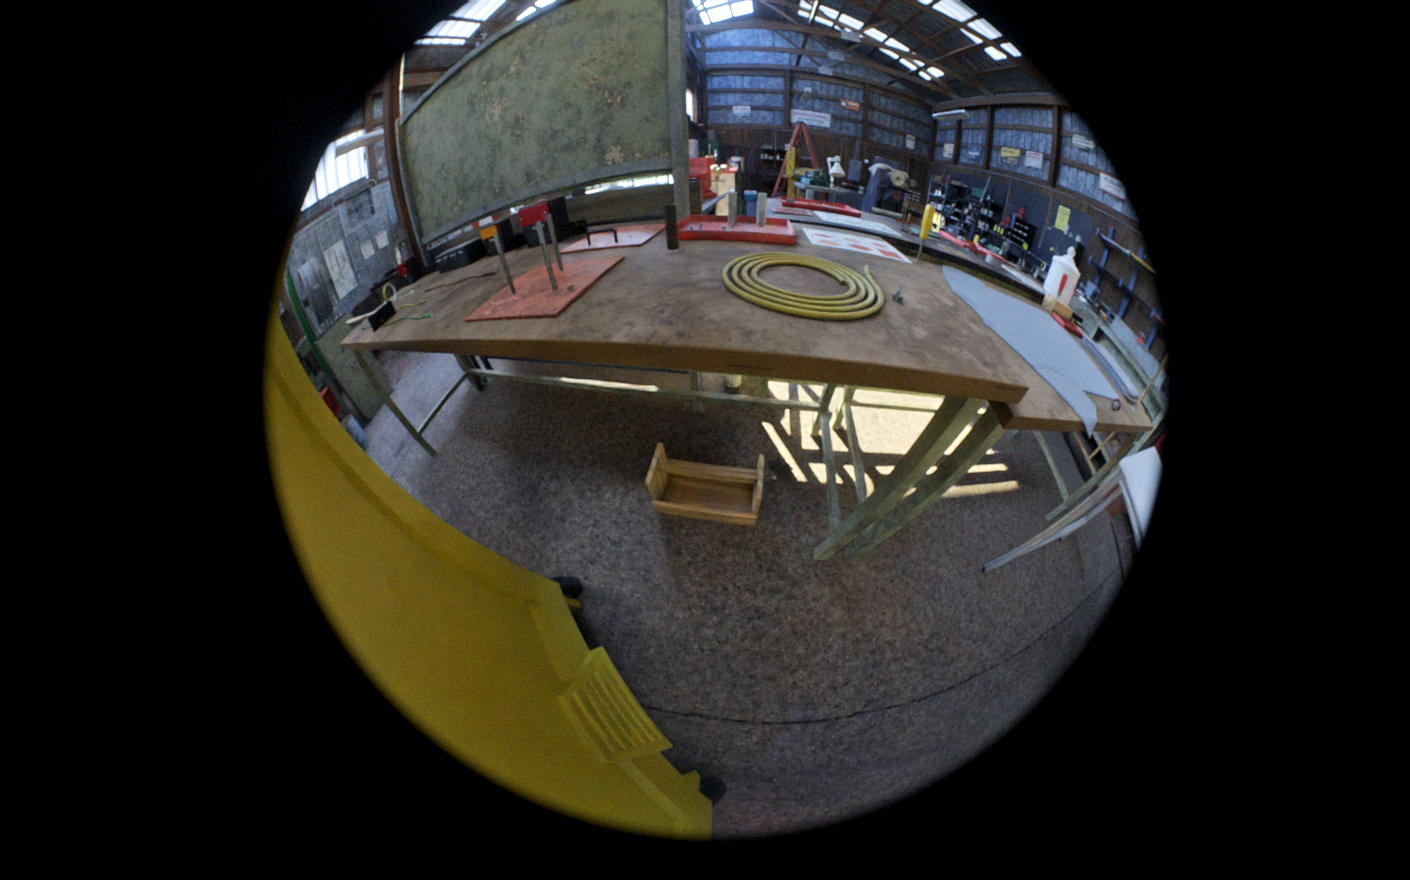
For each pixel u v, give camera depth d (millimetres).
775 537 883
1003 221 2982
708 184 1147
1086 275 1366
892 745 230
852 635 593
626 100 509
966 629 477
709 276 369
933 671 406
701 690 500
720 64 4514
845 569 770
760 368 253
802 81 4645
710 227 611
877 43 2013
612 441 1196
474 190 683
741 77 4846
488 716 88
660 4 259
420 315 398
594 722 221
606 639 606
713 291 331
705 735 376
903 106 4310
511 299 352
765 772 252
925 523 842
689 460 1128
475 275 541
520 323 300
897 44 2185
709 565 817
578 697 257
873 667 491
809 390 1415
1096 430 198
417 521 209
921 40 1498
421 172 559
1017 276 703
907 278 407
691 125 4630
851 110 4968
